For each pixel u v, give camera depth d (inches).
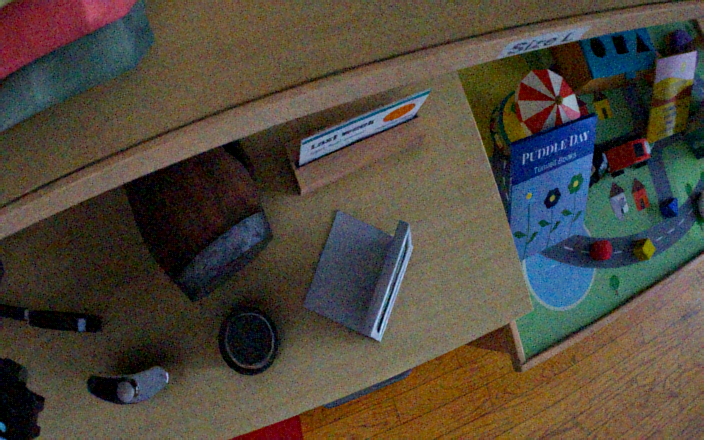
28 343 20.89
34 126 6.33
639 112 40.07
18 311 19.77
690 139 40.08
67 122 6.42
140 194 18.29
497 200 25.09
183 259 18.20
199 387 22.01
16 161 6.23
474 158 25.18
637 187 39.04
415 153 24.76
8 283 21.05
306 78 6.98
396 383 53.79
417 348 23.64
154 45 6.73
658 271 38.44
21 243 21.41
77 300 21.59
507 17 7.59
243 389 22.29
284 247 23.34
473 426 54.36
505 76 38.27
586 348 57.45
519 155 30.65
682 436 58.30
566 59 37.33
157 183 18.02
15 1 4.33
